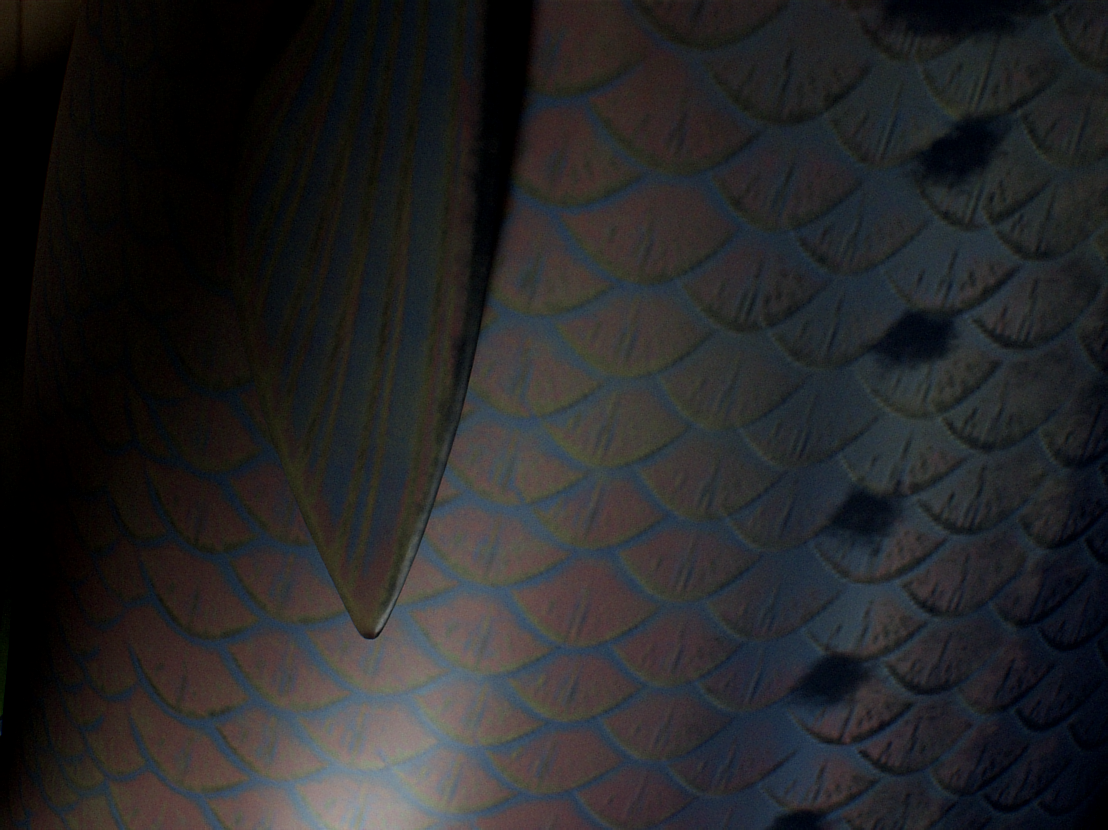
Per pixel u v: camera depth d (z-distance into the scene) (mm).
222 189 115
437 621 123
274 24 111
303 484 118
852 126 111
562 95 110
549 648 123
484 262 110
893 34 109
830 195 113
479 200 109
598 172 111
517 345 115
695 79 109
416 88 108
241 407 120
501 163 111
